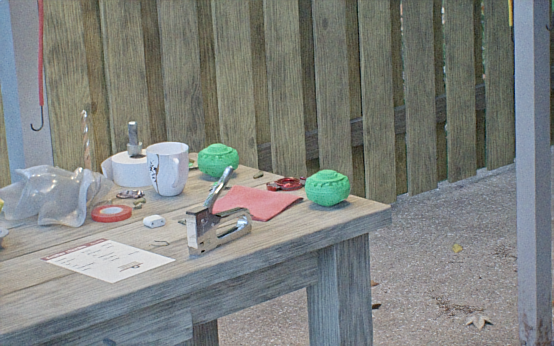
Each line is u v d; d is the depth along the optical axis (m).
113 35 4.766
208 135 5.147
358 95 5.556
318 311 2.956
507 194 5.834
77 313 2.511
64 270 2.688
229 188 3.100
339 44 5.377
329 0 5.311
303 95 5.387
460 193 5.879
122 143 4.858
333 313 2.924
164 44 4.896
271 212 2.917
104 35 4.747
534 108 4.130
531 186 4.198
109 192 3.120
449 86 5.770
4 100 3.148
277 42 5.194
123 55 4.802
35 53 3.111
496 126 5.978
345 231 2.869
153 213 2.971
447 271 5.081
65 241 2.841
